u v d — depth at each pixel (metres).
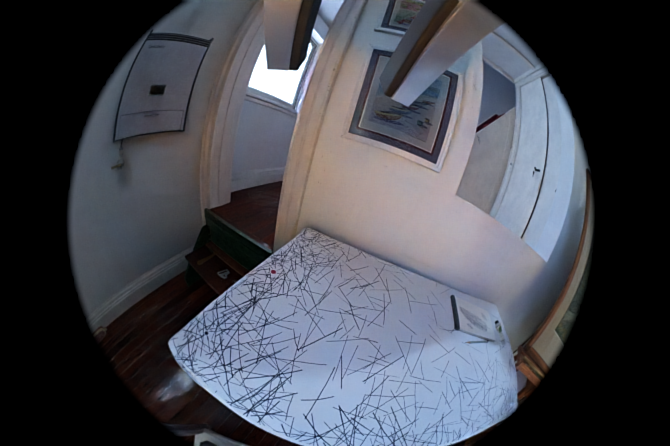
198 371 0.109
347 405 0.136
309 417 0.109
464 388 0.129
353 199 0.574
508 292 0.414
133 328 0.290
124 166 0.308
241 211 1.001
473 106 0.305
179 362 0.105
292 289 0.331
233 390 0.113
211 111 0.645
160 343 0.382
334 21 0.310
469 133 0.350
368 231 0.593
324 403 0.136
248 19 0.342
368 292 0.382
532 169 0.489
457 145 0.383
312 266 0.417
